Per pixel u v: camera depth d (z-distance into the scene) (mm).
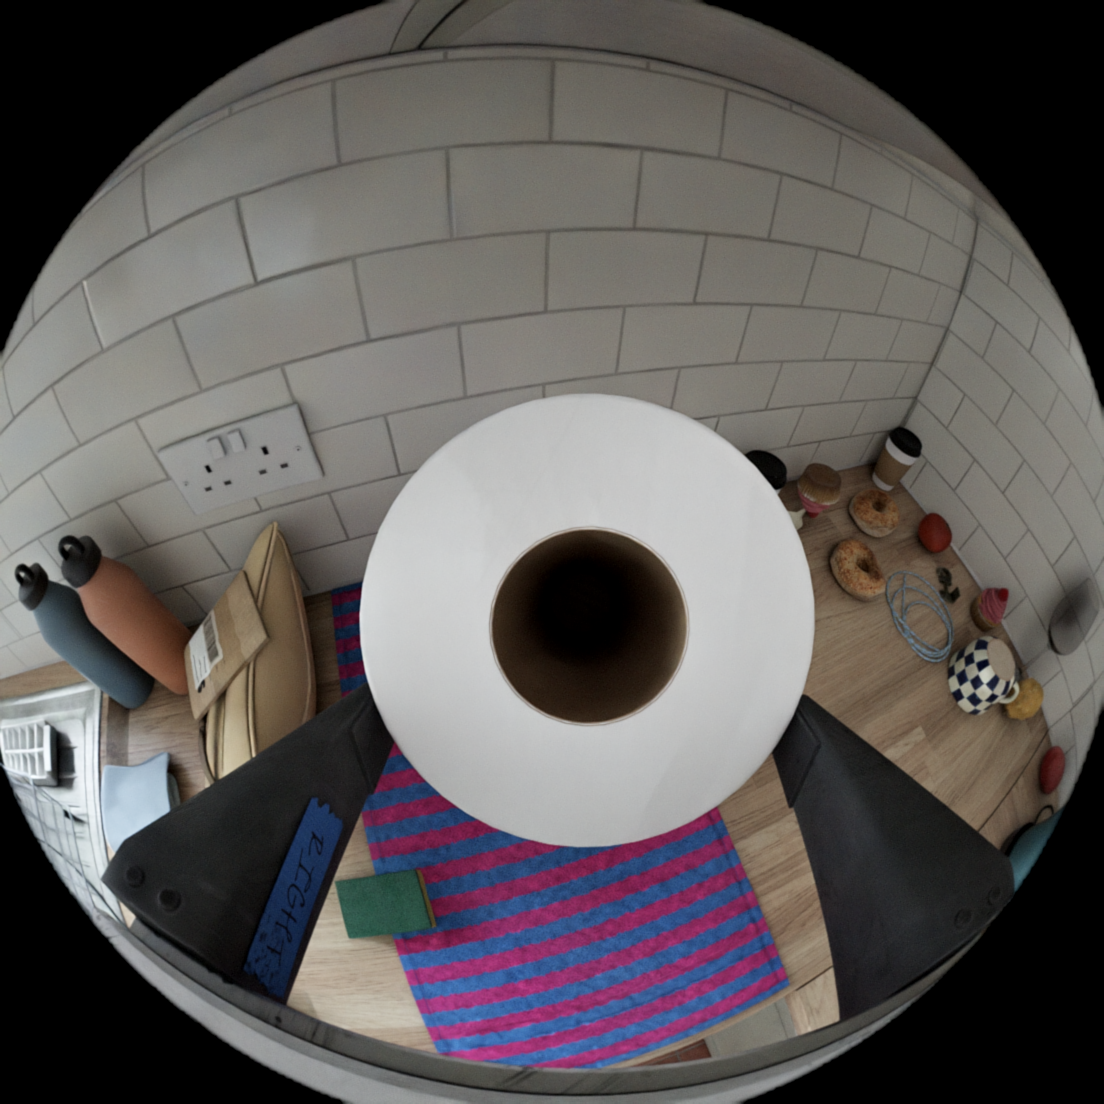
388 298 326
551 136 256
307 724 88
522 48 188
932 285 442
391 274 311
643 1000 296
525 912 354
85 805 345
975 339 468
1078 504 341
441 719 97
